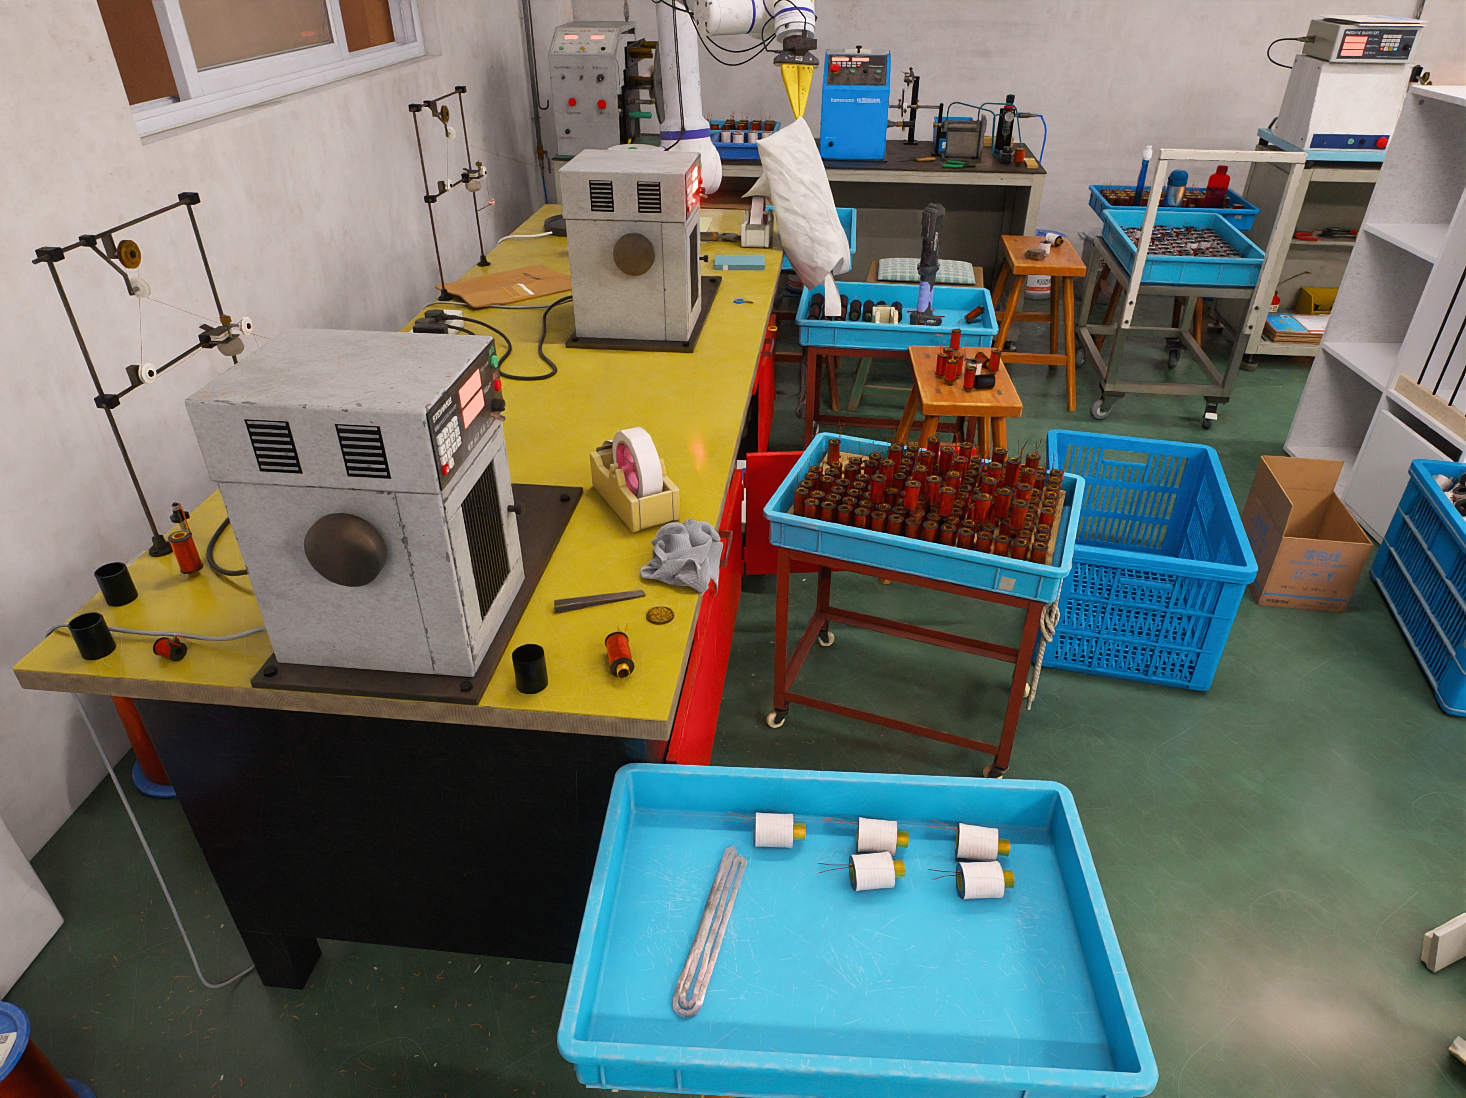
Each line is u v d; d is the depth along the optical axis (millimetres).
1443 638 2173
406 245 3199
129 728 1868
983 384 2351
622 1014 992
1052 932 1074
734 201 3914
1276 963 1627
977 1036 973
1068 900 1105
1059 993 1012
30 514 1754
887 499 1823
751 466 2126
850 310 2860
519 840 1311
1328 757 2031
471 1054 1493
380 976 1604
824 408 3504
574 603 1178
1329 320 2972
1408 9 4021
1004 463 1915
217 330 1340
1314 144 3377
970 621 2428
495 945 1452
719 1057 886
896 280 3270
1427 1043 1510
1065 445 2564
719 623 1793
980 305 2926
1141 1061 883
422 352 1004
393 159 3070
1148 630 2388
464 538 1003
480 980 1598
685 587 1224
